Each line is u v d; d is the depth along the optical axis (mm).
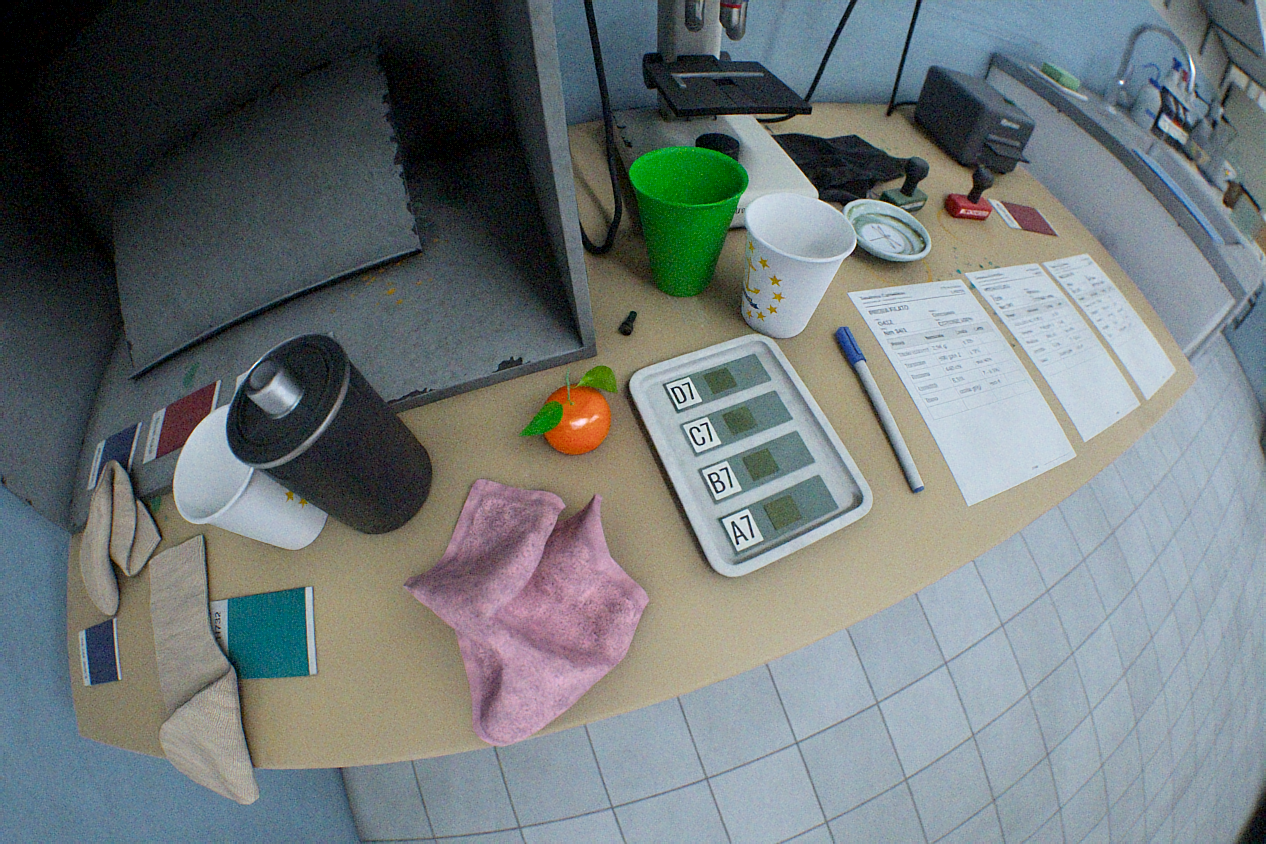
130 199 282
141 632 224
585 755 805
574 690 212
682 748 811
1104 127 409
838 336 350
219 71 279
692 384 329
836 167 463
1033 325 372
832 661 888
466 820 721
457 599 211
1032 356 352
